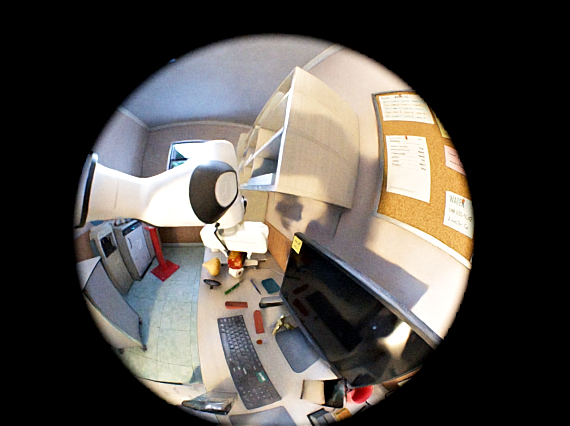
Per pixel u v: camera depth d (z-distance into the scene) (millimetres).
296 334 355
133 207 68
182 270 1394
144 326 345
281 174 206
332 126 194
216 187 111
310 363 215
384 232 240
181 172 86
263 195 1055
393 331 65
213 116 1094
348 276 189
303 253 331
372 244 281
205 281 531
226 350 239
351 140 236
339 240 413
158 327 460
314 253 288
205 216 114
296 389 112
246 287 610
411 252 151
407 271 154
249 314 443
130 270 673
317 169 233
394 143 131
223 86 454
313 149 207
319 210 512
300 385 128
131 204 63
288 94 134
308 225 591
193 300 1002
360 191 310
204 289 515
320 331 231
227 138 1575
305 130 180
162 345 317
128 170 596
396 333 57
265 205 1105
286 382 145
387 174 195
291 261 391
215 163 109
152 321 468
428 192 82
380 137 165
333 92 133
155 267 1173
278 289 629
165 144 1040
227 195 139
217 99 682
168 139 1022
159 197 87
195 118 999
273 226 1002
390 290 195
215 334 300
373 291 131
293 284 377
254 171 410
